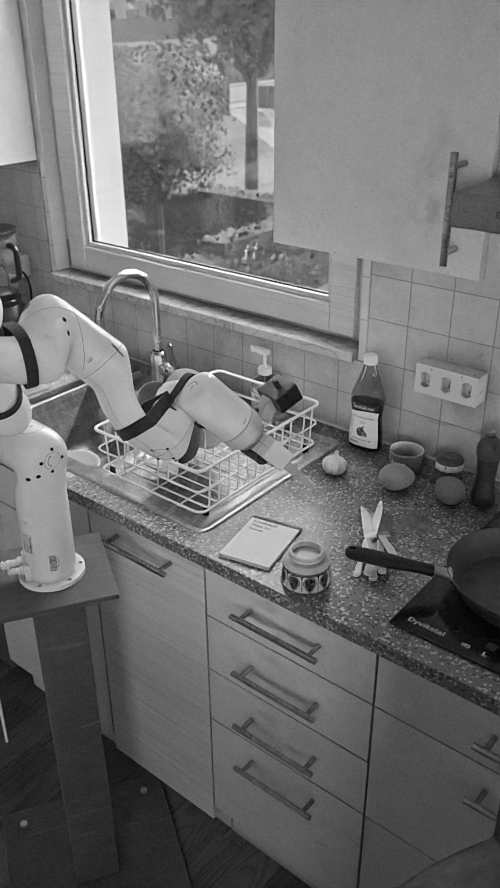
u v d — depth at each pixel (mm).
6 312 2434
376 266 1801
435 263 1320
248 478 1833
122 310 2405
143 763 2116
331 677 1509
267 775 1766
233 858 2006
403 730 1437
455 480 1692
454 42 1173
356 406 1891
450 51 1181
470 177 1231
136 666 1953
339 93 1317
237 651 1668
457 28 1163
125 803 2131
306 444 1919
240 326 2097
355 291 1905
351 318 1939
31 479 1425
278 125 1412
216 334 2194
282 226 1486
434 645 1341
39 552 1506
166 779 2068
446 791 1425
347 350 1925
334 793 1636
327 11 1278
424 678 1315
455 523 1657
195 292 2237
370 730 1496
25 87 2300
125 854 2002
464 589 1452
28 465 1408
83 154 2348
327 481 1810
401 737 1447
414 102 1243
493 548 1538
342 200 1386
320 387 2031
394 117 1272
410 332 1808
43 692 2501
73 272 2524
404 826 1533
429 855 1518
